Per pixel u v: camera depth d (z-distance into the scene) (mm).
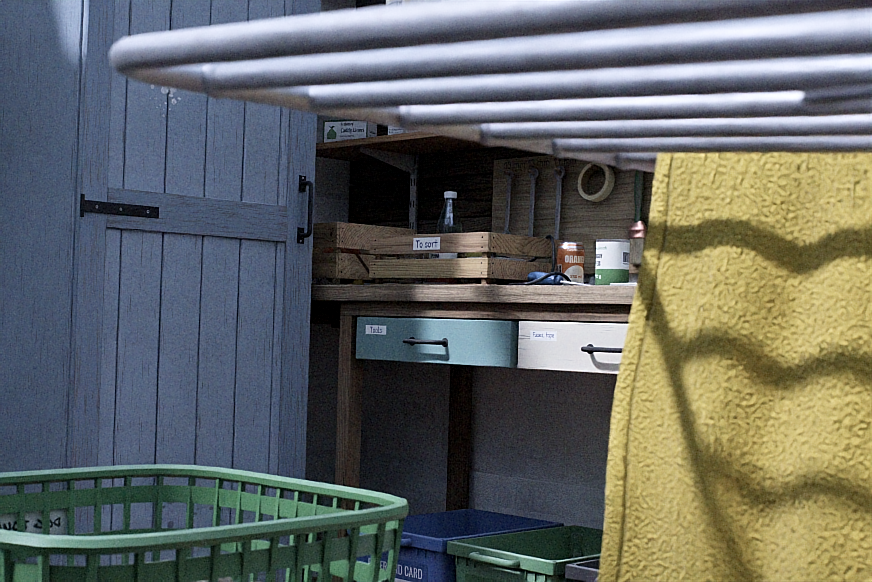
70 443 2861
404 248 3299
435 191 3811
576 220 3415
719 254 801
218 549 998
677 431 824
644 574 846
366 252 3804
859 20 402
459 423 3603
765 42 424
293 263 3281
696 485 808
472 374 3635
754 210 791
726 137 670
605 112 637
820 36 410
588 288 2765
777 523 782
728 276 795
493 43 513
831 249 756
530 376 3528
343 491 1265
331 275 3477
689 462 813
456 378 3617
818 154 765
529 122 676
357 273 3513
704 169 817
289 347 3273
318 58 586
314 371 3988
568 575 2784
